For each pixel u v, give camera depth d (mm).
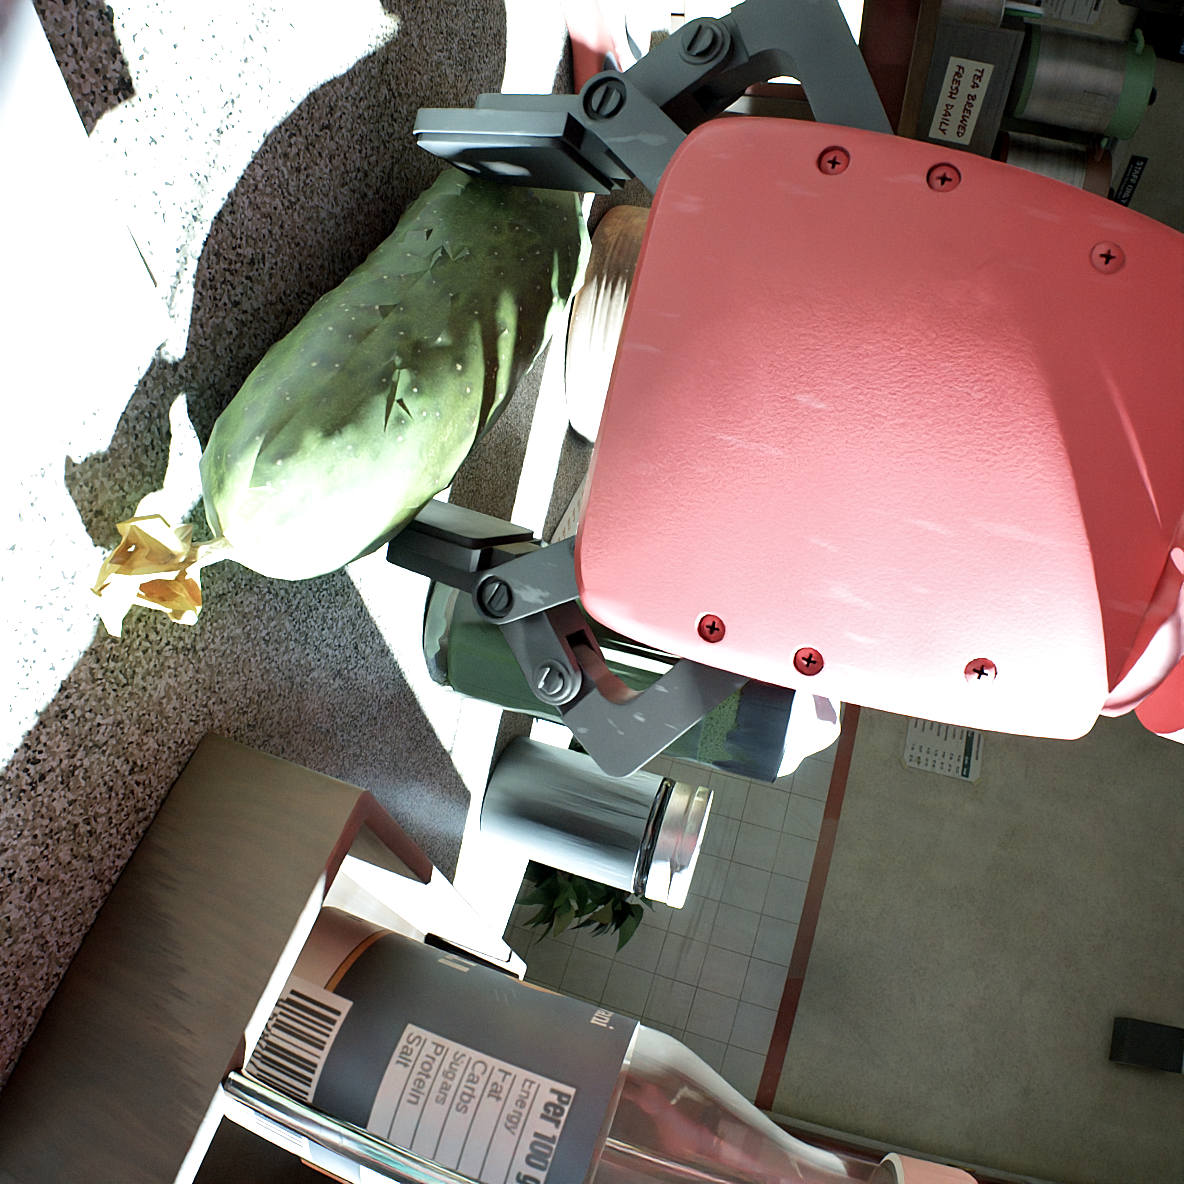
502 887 445
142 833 153
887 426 114
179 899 144
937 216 109
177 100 118
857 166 114
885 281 113
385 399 141
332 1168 149
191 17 114
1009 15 1414
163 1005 131
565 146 144
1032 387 105
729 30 134
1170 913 2351
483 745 356
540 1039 155
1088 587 105
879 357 114
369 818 160
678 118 145
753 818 2732
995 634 113
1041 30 1435
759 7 130
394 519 147
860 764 2775
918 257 110
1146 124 2998
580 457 400
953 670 117
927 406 112
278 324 160
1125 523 101
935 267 109
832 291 116
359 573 218
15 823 120
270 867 147
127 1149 115
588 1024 162
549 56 250
